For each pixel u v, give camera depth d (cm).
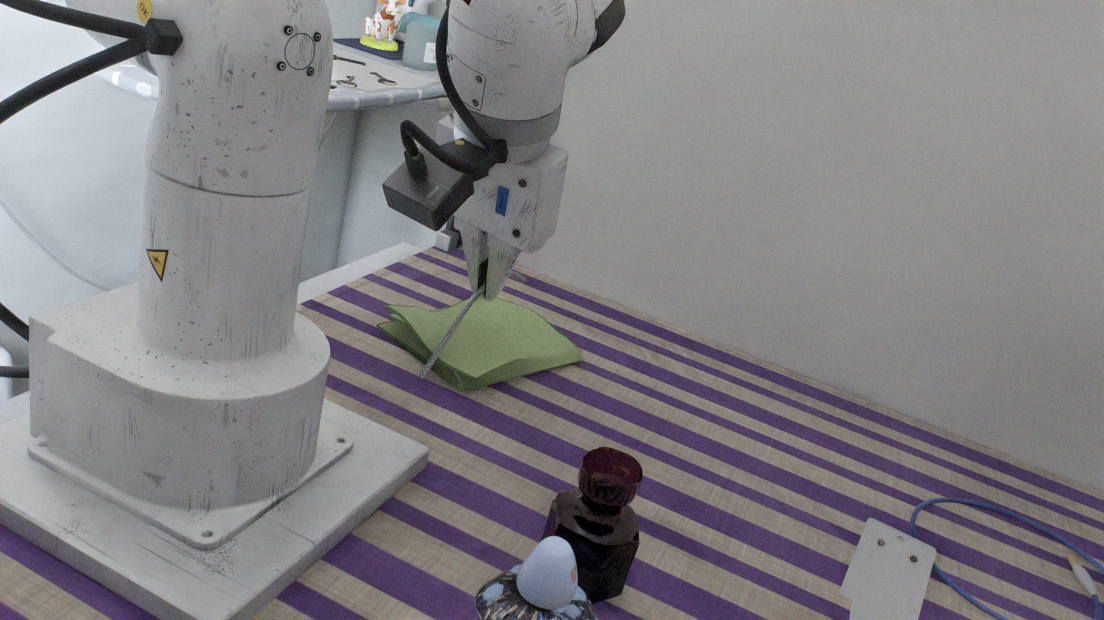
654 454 65.1
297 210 42.5
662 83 82.8
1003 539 66.3
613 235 89.4
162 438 42.1
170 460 42.6
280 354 45.7
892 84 75.3
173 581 40.3
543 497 56.6
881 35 74.5
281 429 44.8
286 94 38.5
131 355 43.1
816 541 59.8
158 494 43.4
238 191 39.5
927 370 81.4
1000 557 63.8
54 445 44.8
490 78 53.1
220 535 43.1
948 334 79.7
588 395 71.1
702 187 84.4
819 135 78.8
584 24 54.7
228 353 43.1
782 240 82.9
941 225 77.1
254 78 37.3
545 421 65.6
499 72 52.6
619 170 87.0
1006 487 74.6
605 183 88.0
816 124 78.6
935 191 76.5
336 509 47.9
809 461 70.1
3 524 42.6
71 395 43.1
